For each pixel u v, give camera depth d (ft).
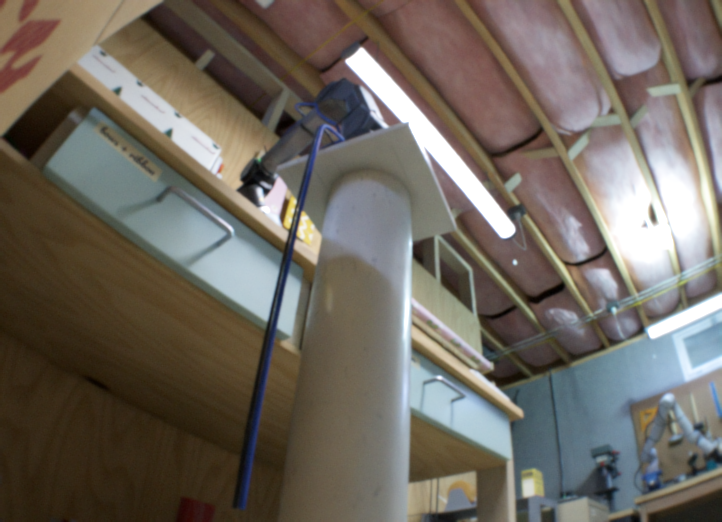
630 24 5.435
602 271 9.735
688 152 7.322
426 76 7.082
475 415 3.098
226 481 3.404
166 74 4.708
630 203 8.379
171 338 2.092
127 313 1.961
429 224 1.978
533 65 6.379
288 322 2.059
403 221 1.676
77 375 2.654
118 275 1.742
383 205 1.650
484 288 10.754
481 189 6.575
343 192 1.722
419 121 5.760
